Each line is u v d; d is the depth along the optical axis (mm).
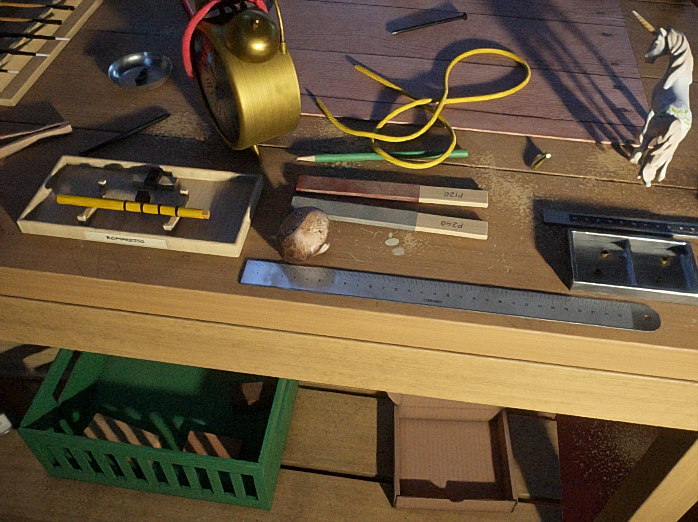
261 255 541
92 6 811
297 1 832
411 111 673
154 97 692
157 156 626
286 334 542
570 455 1345
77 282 529
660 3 847
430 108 669
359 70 723
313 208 529
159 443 1064
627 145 642
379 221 561
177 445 1081
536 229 564
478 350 518
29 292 549
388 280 522
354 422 1117
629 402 543
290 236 515
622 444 1362
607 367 510
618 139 646
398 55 746
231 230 554
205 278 524
